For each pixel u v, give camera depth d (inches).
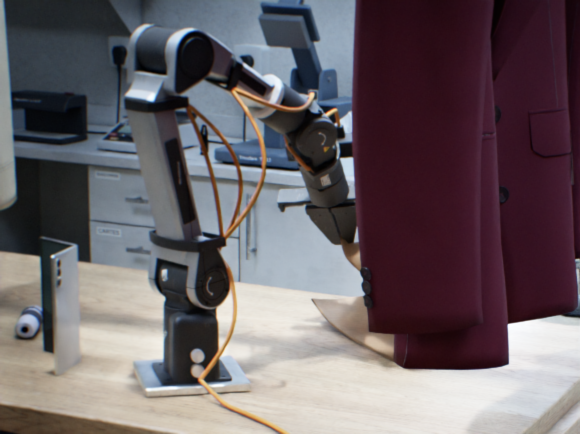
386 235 62.19
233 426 69.45
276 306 91.51
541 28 71.53
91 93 173.78
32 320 82.31
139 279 96.95
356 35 60.66
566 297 75.20
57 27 173.33
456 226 61.78
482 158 63.11
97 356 79.63
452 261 62.13
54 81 175.18
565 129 73.30
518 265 73.91
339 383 76.62
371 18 59.85
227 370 75.95
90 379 75.63
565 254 74.62
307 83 157.05
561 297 75.02
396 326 63.10
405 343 65.00
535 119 72.27
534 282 74.31
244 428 69.23
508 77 71.37
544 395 75.99
